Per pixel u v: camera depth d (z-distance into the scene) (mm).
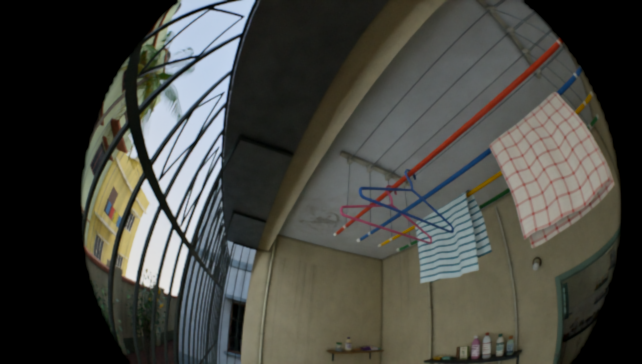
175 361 329
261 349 1711
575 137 249
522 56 544
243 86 648
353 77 652
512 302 1200
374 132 1165
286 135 886
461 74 771
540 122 374
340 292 2536
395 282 2662
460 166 1340
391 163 1379
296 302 2206
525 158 428
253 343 1725
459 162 1308
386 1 378
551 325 761
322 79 652
